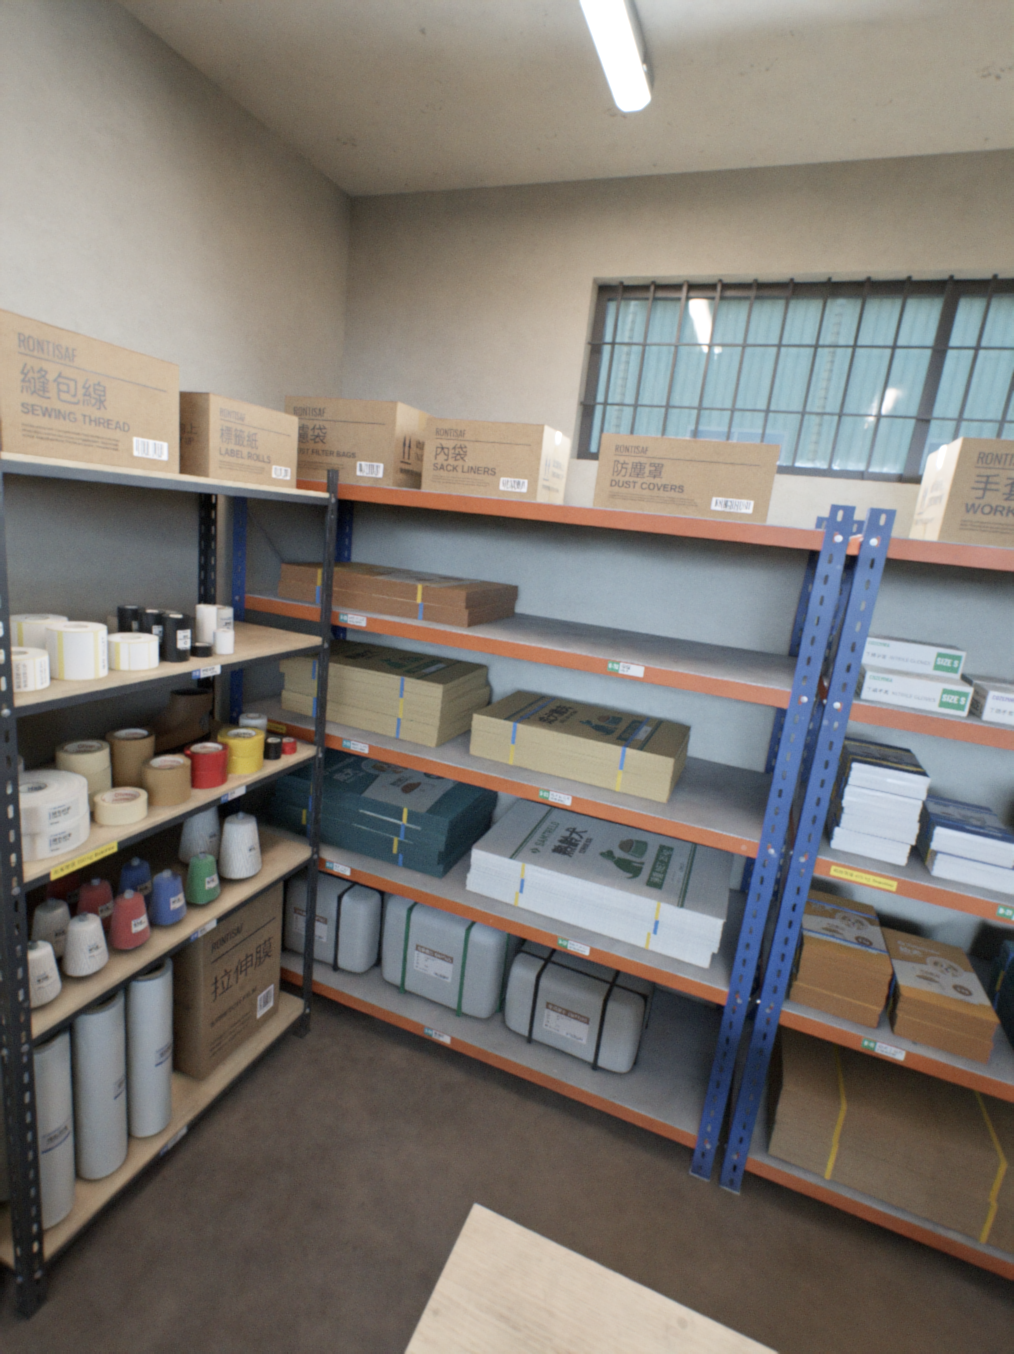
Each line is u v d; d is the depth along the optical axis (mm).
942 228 1943
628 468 1840
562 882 2120
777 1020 1867
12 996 1342
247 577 2449
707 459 1770
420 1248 1757
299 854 2225
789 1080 1943
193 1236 1726
